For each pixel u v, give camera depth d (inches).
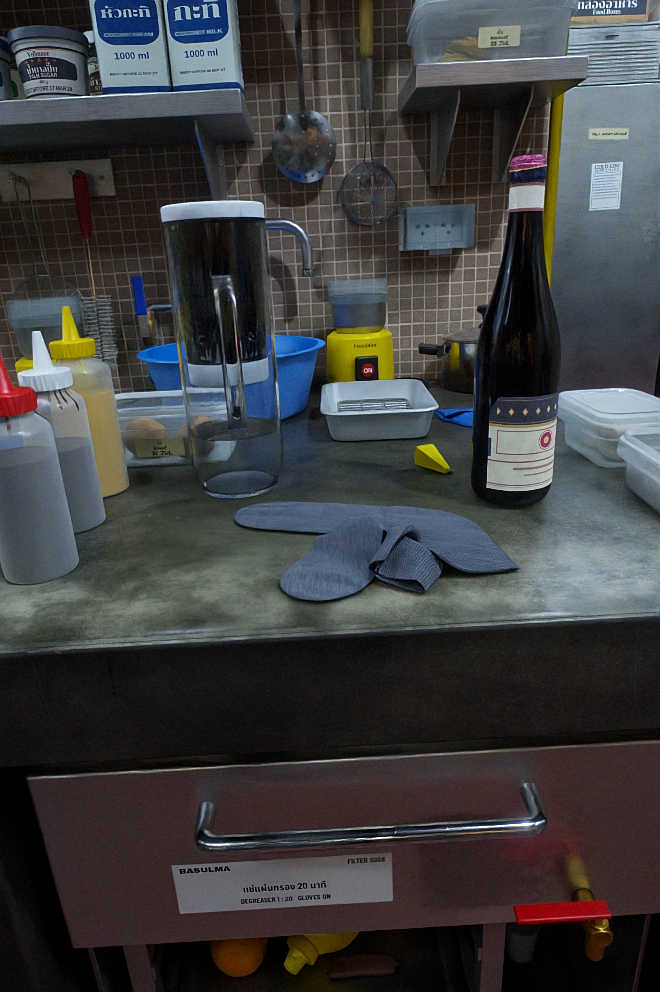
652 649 17.42
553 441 23.76
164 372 37.14
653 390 138.73
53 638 17.42
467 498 25.63
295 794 21.70
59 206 44.83
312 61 42.17
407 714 17.97
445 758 21.32
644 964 28.80
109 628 17.76
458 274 47.13
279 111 43.13
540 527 22.66
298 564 20.27
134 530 24.24
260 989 29.89
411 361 49.30
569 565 19.88
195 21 34.30
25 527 19.74
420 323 48.30
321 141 42.12
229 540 22.94
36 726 17.78
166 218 23.16
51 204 44.77
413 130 43.74
